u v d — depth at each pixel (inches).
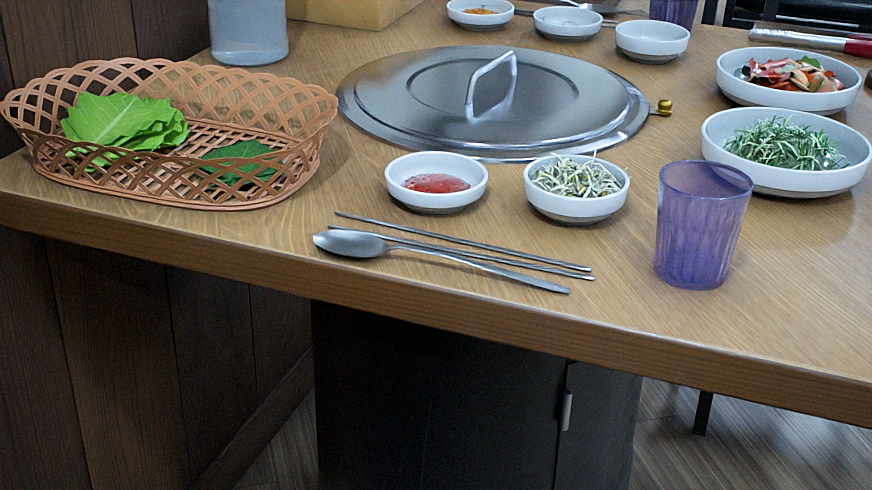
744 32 53.41
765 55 46.38
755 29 51.37
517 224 33.69
